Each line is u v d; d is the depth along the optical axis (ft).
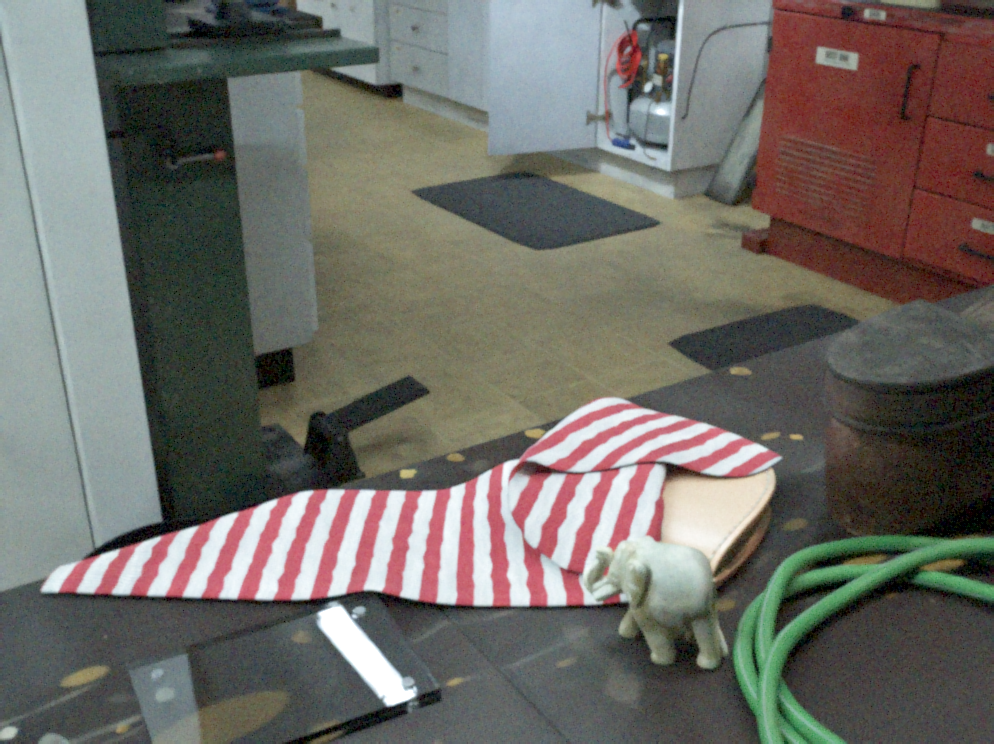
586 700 1.386
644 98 14.218
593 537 1.604
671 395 2.178
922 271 10.346
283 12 7.936
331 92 20.040
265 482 7.068
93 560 1.637
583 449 1.763
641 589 1.399
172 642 1.482
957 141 9.482
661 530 1.613
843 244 11.067
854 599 1.550
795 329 10.023
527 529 1.629
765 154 11.388
